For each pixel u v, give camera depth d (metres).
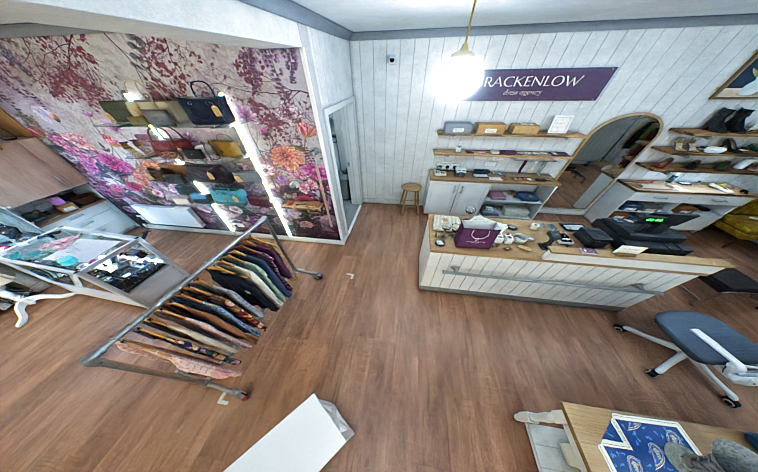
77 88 1.897
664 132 2.549
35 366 1.878
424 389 1.691
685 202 2.802
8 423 1.573
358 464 1.378
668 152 2.495
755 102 2.236
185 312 1.564
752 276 2.509
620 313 2.171
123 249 1.997
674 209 2.980
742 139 2.491
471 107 2.642
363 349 1.940
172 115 1.755
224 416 1.582
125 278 2.237
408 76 2.497
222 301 1.411
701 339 1.616
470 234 1.731
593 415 1.052
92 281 1.833
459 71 1.115
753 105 2.256
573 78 2.284
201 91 1.762
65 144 2.419
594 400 1.616
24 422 1.576
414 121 2.860
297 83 1.616
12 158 2.264
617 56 2.128
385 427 1.517
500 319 2.144
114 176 2.708
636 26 1.957
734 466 0.826
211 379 1.657
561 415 1.127
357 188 3.718
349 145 3.125
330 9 1.372
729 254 2.799
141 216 3.302
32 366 1.879
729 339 1.612
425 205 3.460
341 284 2.529
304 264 2.800
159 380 1.775
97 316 2.255
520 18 1.775
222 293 1.488
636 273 1.721
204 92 1.765
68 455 1.435
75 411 1.622
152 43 1.556
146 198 2.956
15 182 2.298
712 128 2.320
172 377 1.360
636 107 2.409
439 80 1.183
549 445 1.318
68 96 1.968
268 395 1.679
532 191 3.379
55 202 2.703
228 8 0.875
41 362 1.904
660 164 2.700
